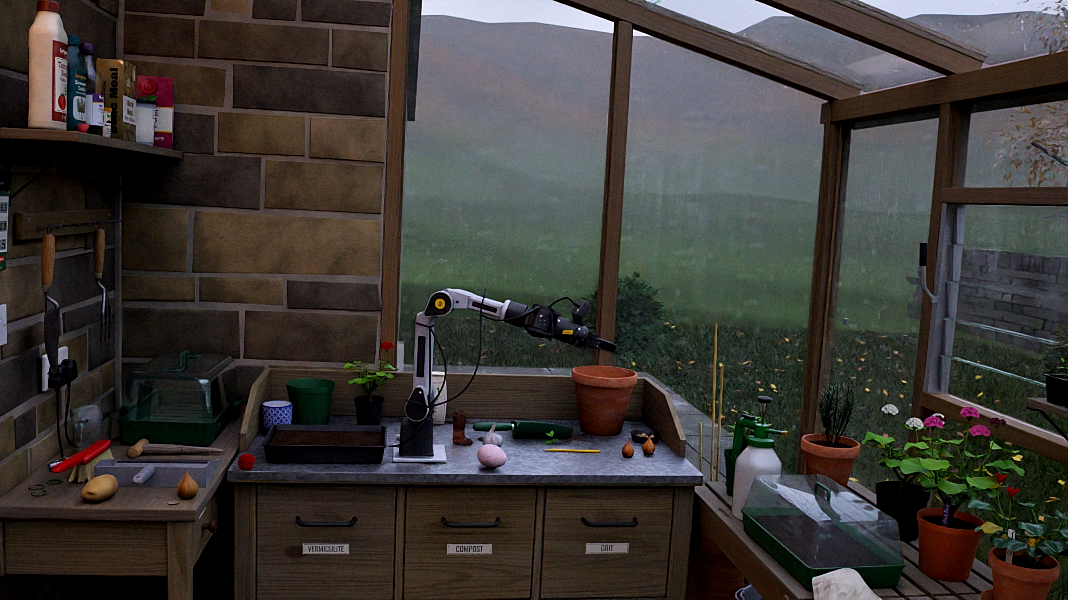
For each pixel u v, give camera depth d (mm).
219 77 2594
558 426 2573
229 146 2616
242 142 2619
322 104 2640
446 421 2721
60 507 1816
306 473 2156
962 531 1842
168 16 2554
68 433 2260
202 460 2187
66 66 1807
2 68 1819
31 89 1746
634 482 2280
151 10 2541
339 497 2207
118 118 2174
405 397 2747
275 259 2678
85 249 2356
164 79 2487
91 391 2425
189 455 2229
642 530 2334
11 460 1931
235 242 2655
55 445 2168
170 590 1878
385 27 2647
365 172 2682
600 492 2304
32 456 2039
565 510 2296
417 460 2281
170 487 1983
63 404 2240
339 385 2713
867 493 2474
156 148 2316
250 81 2602
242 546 2185
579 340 2274
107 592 2589
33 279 2015
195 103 2594
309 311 2714
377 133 2671
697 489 2442
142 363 2656
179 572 1876
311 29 2609
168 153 2435
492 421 2757
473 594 2287
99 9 2377
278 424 2390
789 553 1867
